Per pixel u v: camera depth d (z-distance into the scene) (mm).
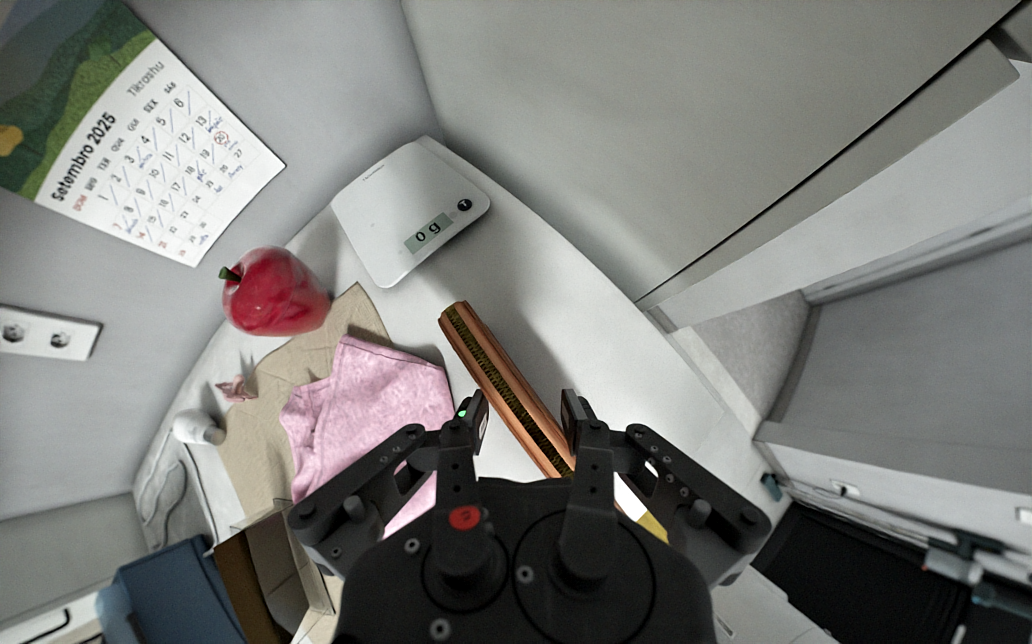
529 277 235
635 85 95
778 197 76
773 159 67
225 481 179
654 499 60
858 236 220
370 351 205
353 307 235
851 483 392
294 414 186
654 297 233
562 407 124
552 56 113
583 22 81
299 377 216
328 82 163
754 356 1031
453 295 233
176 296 163
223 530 157
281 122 159
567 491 55
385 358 207
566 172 204
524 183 276
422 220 239
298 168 213
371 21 136
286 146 182
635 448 73
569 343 216
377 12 132
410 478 78
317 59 136
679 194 129
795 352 1011
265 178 185
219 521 161
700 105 78
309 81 148
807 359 903
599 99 120
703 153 96
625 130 125
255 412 206
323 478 169
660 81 83
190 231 143
